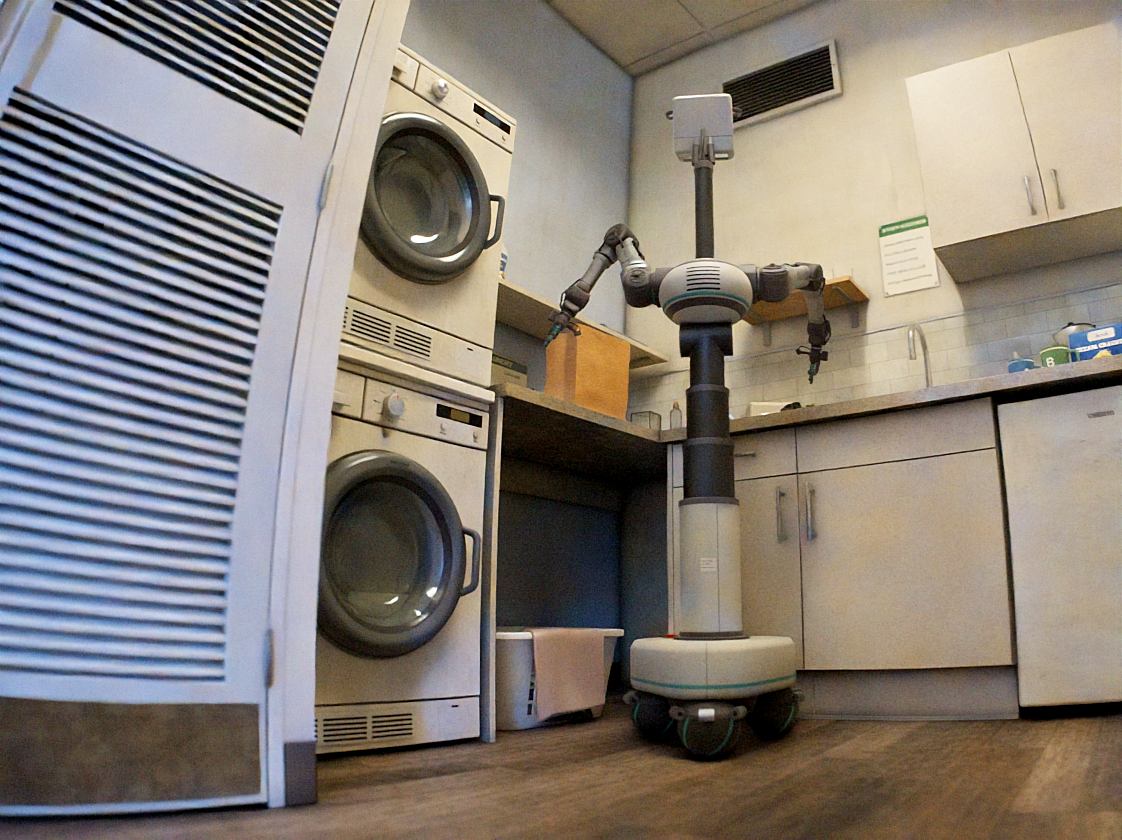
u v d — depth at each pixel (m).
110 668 0.786
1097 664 1.652
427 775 1.277
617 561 3.146
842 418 2.187
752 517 2.260
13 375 0.741
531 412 2.071
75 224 0.837
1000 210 2.335
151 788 0.783
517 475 2.701
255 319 1.101
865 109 3.094
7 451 0.725
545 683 1.894
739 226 3.288
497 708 1.847
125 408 0.879
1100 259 2.437
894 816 1.029
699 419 1.901
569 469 2.921
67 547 0.771
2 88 0.731
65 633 0.753
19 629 0.698
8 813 0.603
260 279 1.104
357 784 1.150
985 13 2.894
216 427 1.005
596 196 3.450
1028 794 1.062
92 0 0.851
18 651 0.688
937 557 1.941
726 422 1.922
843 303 2.910
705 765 1.469
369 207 1.596
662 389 3.279
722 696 1.555
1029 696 1.718
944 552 1.935
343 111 1.287
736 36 3.598
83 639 0.769
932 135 2.528
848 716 2.010
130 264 0.908
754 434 2.327
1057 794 1.036
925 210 2.839
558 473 2.896
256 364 1.077
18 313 0.761
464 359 1.850
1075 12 2.676
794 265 2.207
